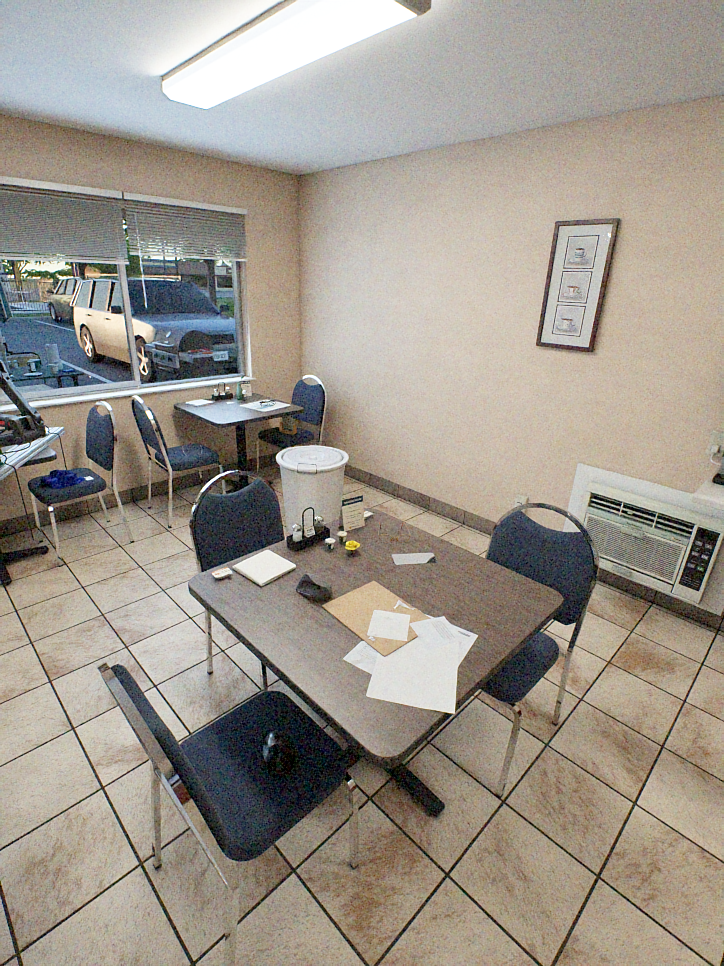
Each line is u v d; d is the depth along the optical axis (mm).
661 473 2590
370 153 3244
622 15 1491
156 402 3720
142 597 2677
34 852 1453
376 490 4207
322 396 4068
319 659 1247
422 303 3425
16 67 2007
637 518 2667
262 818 1136
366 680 1186
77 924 1290
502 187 2813
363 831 1558
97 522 3482
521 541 1842
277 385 4472
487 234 2953
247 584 1546
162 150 3222
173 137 3001
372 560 1709
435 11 1527
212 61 1814
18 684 2066
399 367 3725
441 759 1812
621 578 2882
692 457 2465
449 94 2196
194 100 2145
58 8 1554
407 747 1014
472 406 3343
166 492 3996
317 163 3563
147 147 3154
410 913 1349
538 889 1413
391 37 1704
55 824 1534
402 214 3355
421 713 1098
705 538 2424
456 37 1685
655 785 1731
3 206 2708
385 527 1946
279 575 1592
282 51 1663
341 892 1393
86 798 1621
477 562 1719
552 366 2873
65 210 2922
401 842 1530
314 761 1279
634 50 1706
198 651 2302
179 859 1457
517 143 2689
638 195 2345
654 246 2353
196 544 1906
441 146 3019
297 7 1459
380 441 4076
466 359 3283
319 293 4158
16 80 2144
